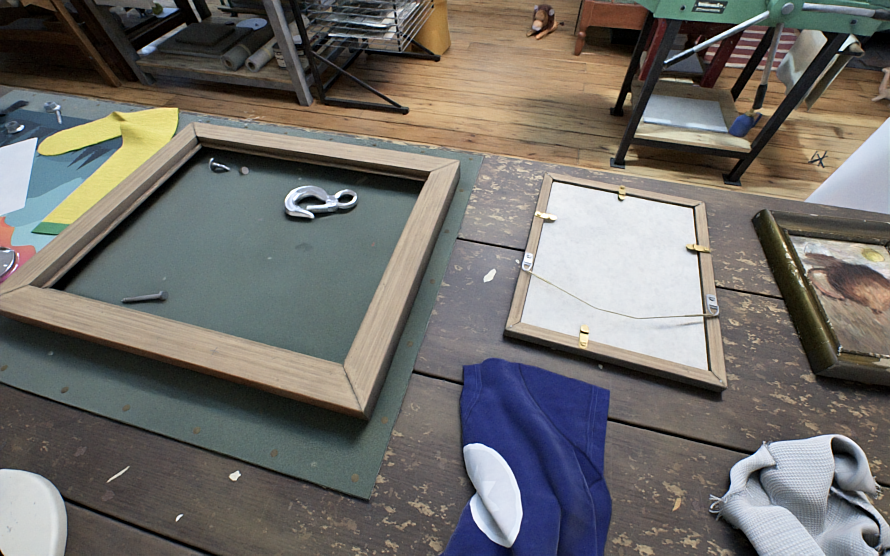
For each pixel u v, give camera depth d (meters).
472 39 2.946
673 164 1.988
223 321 0.433
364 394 0.345
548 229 0.501
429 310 0.438
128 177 0.538
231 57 2.301
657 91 2.058
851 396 0.374
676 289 0.441
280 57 2.295
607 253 0.475
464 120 2.262
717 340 0.397
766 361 0.397
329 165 0.566
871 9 1.257
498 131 2.188
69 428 0.367
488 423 0.346
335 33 2.044
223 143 0.596
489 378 0.378
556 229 0.501
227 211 0.542
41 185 0.581
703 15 1.393
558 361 0.402
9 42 2.550
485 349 0.412
